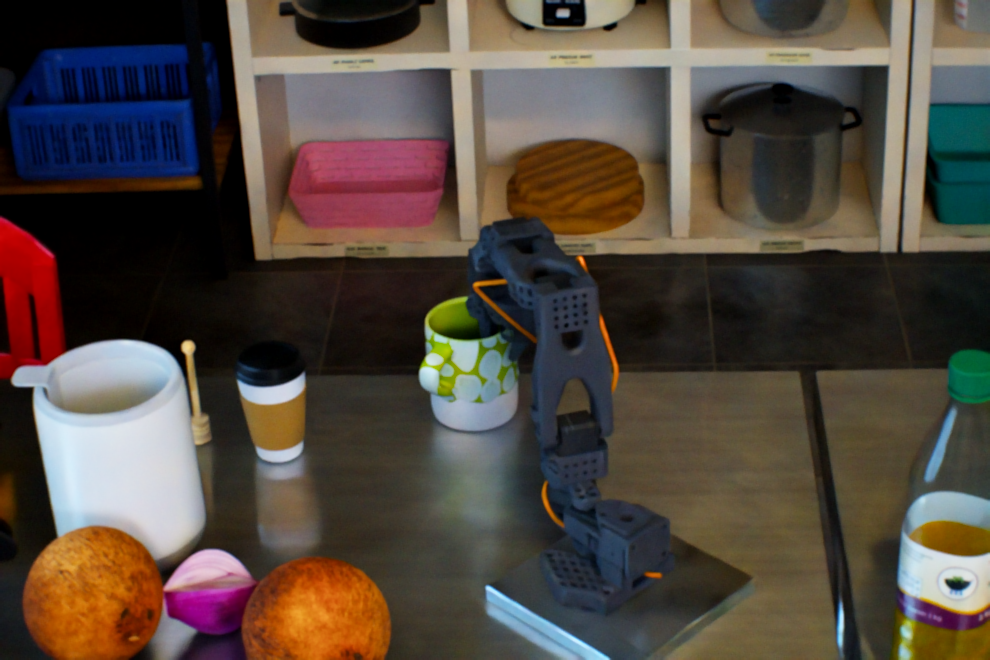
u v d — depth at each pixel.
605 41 3.654
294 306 3.724
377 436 1.917
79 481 1.670
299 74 4.020
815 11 3.586
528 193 3.862
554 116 4.044
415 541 1.773
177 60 3.917
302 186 3.957
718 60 3.621
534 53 3.631
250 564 1.753
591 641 1.623
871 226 3.828
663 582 1.684
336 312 3.699
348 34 3.649
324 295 3.755
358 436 1.918
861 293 3.683
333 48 3.674
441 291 3.749
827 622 1.653
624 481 1.838
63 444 1.655
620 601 1.655
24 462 1.901
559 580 1.665
